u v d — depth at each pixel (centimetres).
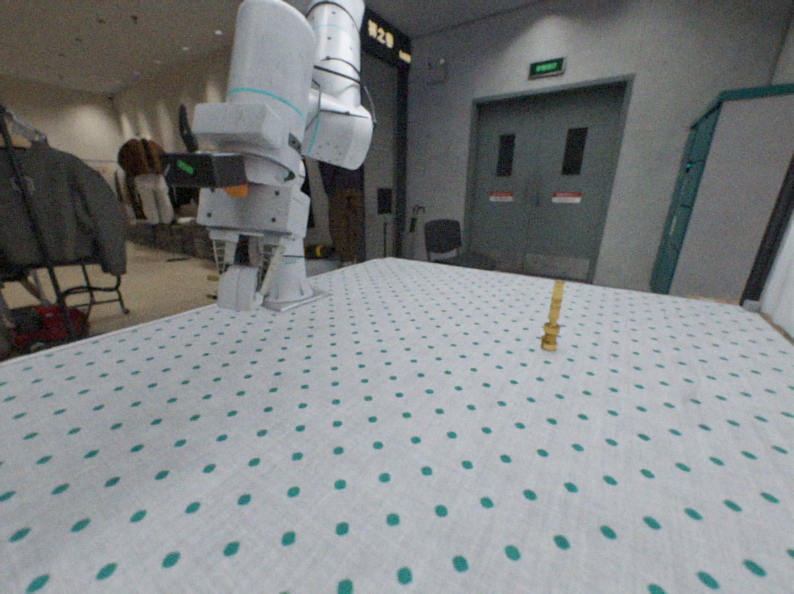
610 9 314.6
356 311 90.4
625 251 356.5
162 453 41.4
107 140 660.3
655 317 86.8
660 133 316.8
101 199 177.7
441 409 49.9
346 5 60.7
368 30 363.4
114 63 486.1
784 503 35.0
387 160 450.2
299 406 50.5
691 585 27.7
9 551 30.1
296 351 67.8
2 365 62.6
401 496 35.7
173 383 56.4
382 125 427.8
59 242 169.6
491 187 434.0
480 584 27.7
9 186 156.1
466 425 46.6
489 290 110.0
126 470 38.9
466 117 415.2
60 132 604.5
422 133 453.9
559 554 30.0
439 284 116.8
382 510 34.1
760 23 266.3
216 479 37.7
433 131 444.3
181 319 84.4
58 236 169.2
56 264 182.0
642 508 34.4
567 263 405.2
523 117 392.2
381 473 38.6
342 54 55.5
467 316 87.1
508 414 48.9
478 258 295.2
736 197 214.6
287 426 46.2
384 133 434.5
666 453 41.7
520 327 80.1
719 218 221.6
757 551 30.4
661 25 298.1
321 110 49.6
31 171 159.1
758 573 28.6
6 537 31.4
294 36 39.3
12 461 40.1
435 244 298.5
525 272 436.9
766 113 198.5
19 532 31.8
